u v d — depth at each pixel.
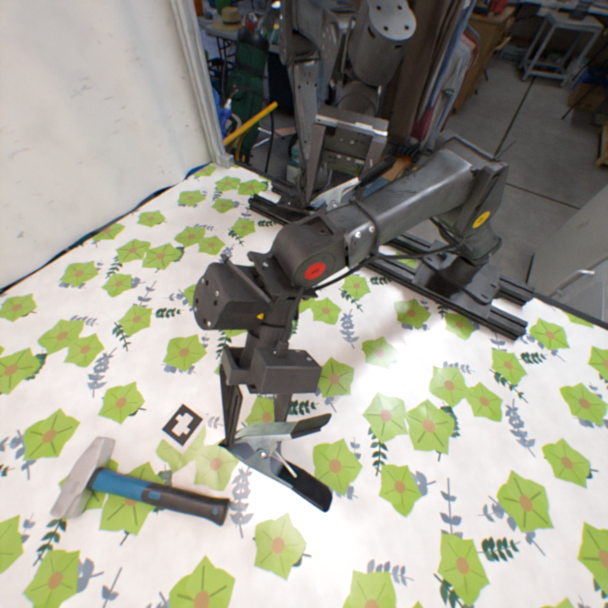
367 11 0.319
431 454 0.506
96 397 0.539
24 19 0.505
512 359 0.618
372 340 0.631
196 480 0.470
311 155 0.382
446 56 1.421
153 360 0.585
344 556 0.423
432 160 0.313
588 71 3.932
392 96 1.597
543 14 4.069
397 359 0.608
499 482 0.486
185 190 0.913
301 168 0.689
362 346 0.622
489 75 4.263
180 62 0.765
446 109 2.139
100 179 0.737
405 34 0.319
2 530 0.425
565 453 0.516
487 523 0.453
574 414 0.556
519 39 4.700
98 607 0.384
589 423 0.547
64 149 0.647
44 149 0.617
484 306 0.640
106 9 0.586
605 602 0.406
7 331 0.609
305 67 0.586
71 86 0.603
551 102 3.763
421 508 0.461
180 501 0.430
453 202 0.321
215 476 0.474
